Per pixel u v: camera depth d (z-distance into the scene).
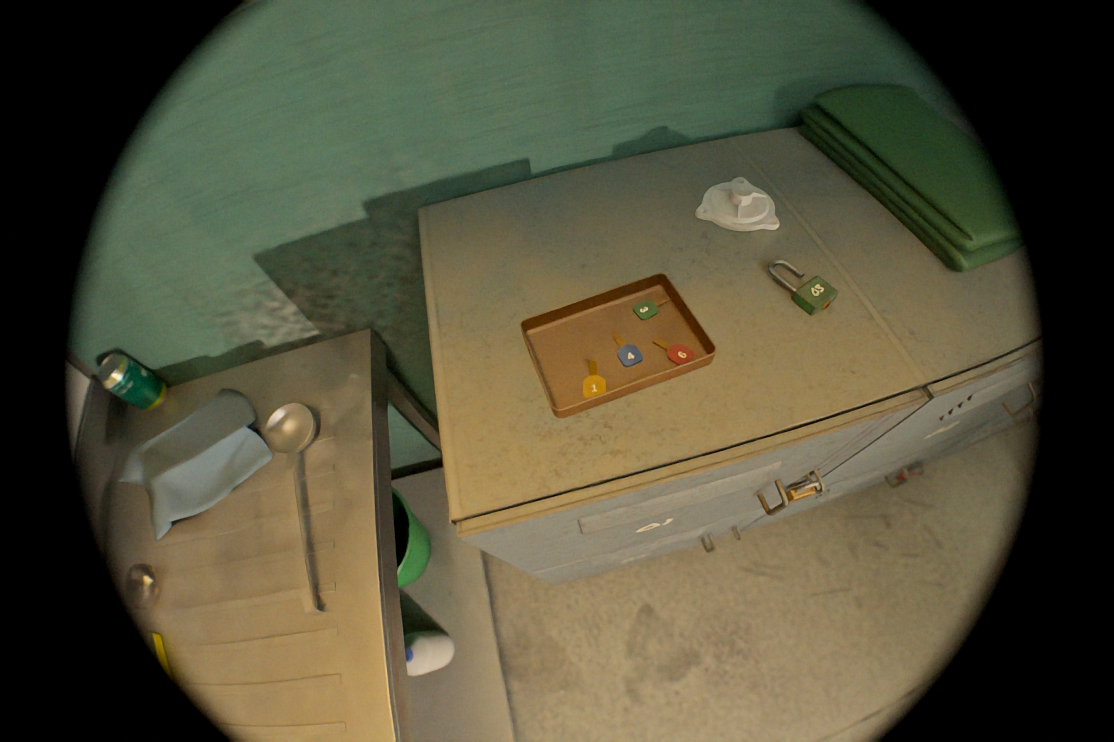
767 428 0.360
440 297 0.475
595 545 0.562
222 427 0.640
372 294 0.690
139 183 0.426
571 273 0.473
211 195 0.476
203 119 0.400
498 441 0.380
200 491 0.586
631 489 0.350
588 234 0.501
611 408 0.385
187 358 0.694
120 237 0.471
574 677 1.099
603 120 0.531
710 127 0.571
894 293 0.415
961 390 0.369
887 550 1.157
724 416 0.370
